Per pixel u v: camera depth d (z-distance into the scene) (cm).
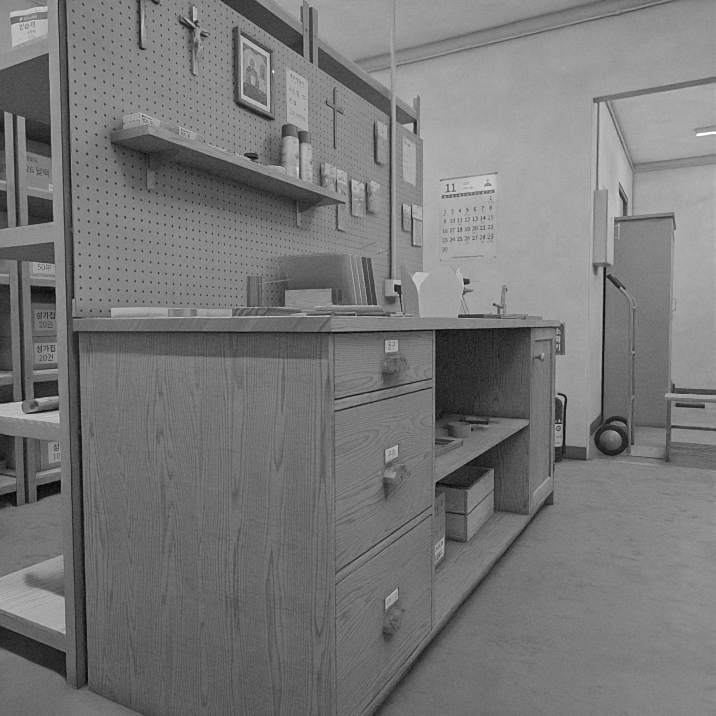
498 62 386.5
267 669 112.8
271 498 110.5
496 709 131.7
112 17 141.5
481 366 244.3
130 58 146.3
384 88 271.3
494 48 387.3
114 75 142.4
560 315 375.0
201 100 167.6
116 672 133.9
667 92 496.4
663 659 151.1
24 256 166.1
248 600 114.3
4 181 272.2
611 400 503.1
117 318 126.4
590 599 184.0
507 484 241.3
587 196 364.2
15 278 277.1
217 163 160.1
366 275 197.2
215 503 117.2
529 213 381.4
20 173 278.1
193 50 163.4
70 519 137.8
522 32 378.3
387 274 272.4
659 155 682.8
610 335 501.2
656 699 135.0
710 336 689.2
